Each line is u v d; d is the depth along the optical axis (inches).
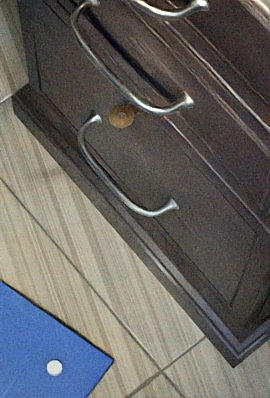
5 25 61.02
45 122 56.18
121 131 47.59
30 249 56.76
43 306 55.75
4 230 57.20
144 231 53.82
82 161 55.28
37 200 57.59
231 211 42.05
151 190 49.38
